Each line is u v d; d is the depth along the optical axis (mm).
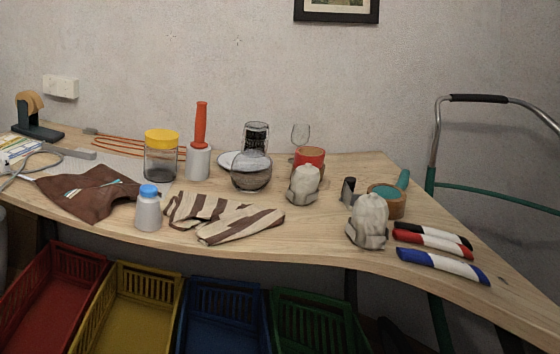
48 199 639
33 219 1130
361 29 1066
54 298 976
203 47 1164
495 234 907
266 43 1126
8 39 1321
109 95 1215
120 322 914
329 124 1059
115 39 1226
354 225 507
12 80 1304
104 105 1216
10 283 1026
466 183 928
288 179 852
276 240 539
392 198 582
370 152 993
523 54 866
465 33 974
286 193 723
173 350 810
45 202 621
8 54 1316
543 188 833
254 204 682
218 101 1140
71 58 1255
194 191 786
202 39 1167
